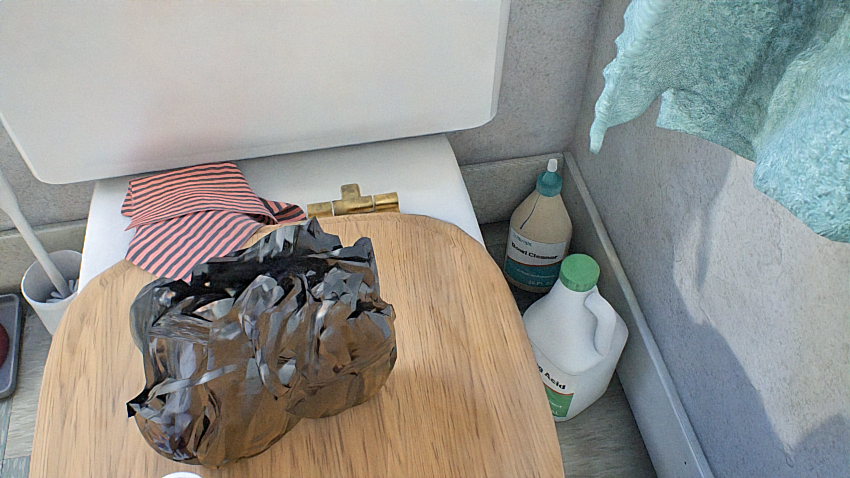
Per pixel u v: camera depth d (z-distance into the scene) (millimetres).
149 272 599
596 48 961
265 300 382
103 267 665
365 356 473
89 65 607
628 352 970
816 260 576
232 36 609
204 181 700
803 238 589
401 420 517
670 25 411
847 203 316
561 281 850
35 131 655
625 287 960
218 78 640
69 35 583
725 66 428
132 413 414
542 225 1000
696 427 832
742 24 403
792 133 333
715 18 415
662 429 894
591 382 921
